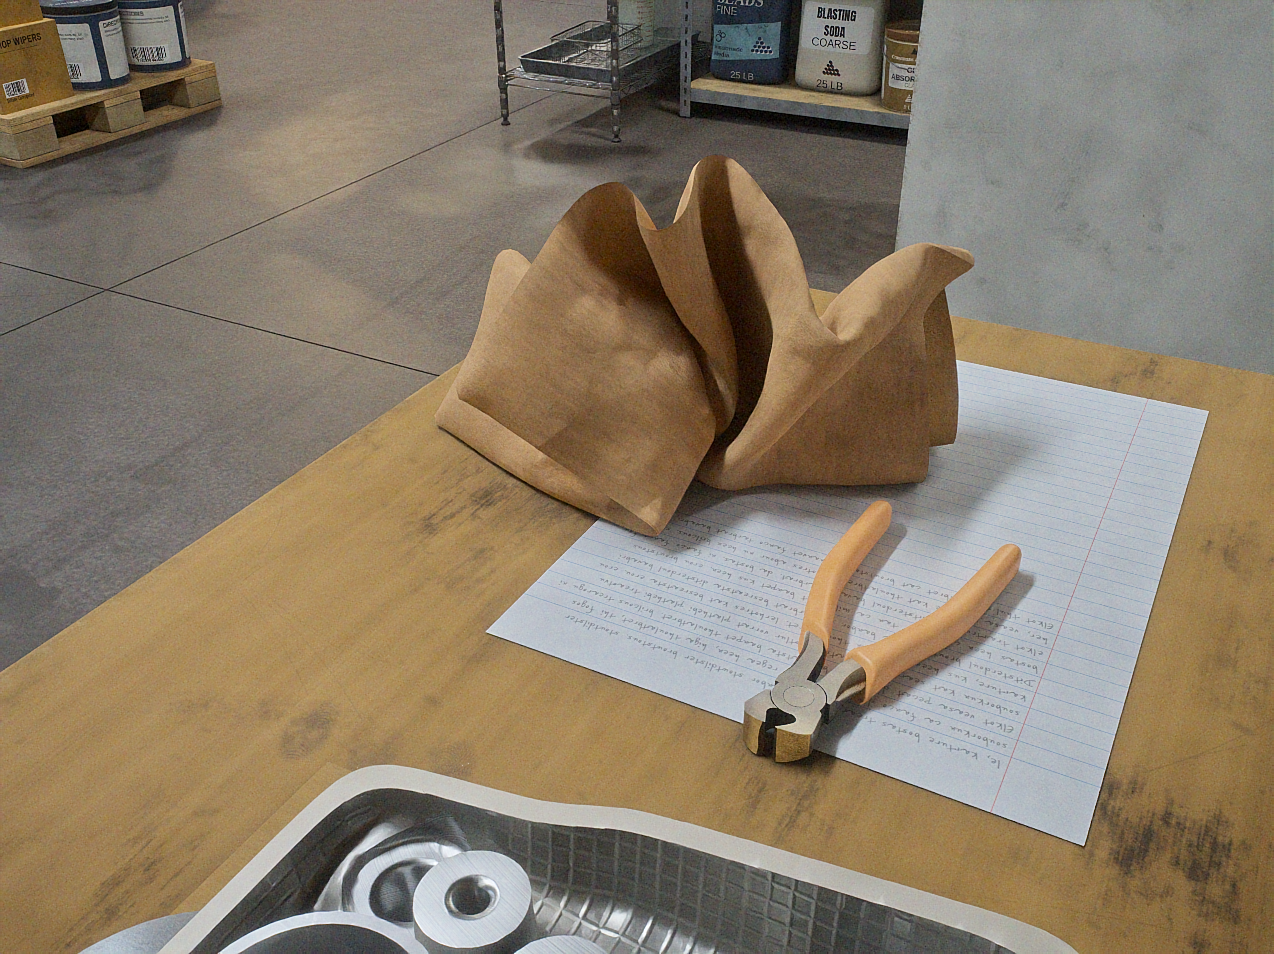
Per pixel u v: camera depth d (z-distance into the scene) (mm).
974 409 467
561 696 331
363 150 3779
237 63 4728
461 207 3335
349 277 2917
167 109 4090
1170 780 305
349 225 3218
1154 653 346
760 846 186
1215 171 1409
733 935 190
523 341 374
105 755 314
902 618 359
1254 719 323
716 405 416
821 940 182
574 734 319
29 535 1995
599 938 194
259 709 328
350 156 3727
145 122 3958
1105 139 1459
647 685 334
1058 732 318
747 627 355
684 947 192
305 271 2949
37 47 3617
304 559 387
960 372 494
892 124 3756
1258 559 384
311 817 204
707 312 389
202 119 4069
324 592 372
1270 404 470
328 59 4787
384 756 313
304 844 200
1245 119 1370
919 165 1598
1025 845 287
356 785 209
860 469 409
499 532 399
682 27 3930
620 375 379
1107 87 1432
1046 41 1447
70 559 1937
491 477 428
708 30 4337
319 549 391
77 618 1810
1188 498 414
